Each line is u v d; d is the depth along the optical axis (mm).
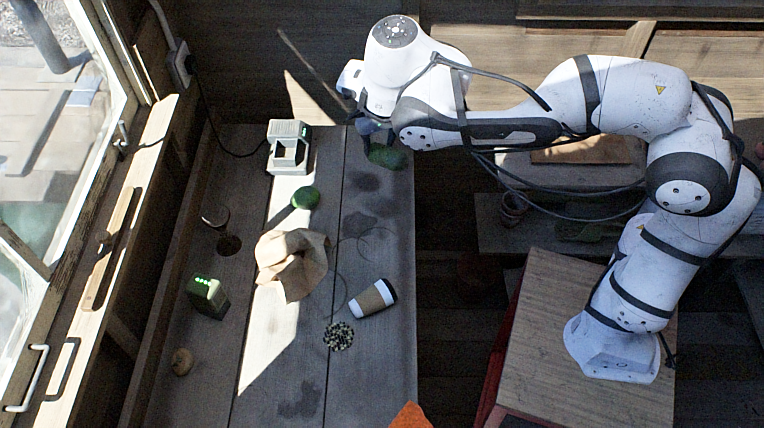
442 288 2314
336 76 1614
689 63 1558
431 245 2340
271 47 1535
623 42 1495
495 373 1948
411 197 1519
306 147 1585
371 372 1231
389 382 1218
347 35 1500
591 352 1249
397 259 1403
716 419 2003
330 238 1440
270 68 1594
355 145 1632
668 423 1227
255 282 1341
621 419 1232
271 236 1419
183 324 1298
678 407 2028
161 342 1251
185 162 1495
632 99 750
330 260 1401
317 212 1488
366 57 890
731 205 815
